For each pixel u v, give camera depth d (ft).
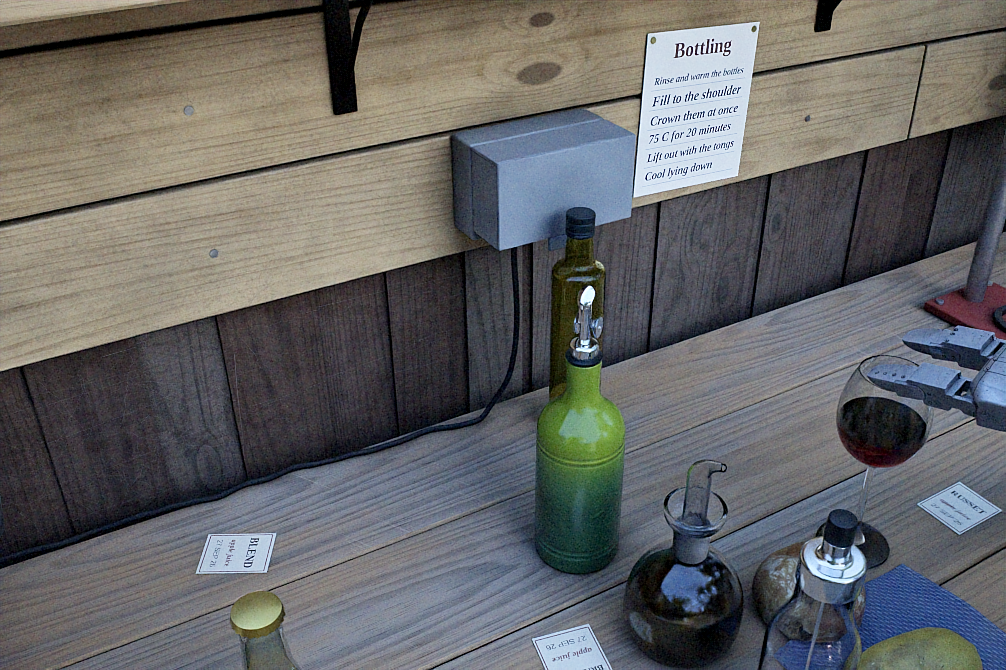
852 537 2.060
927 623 2.831
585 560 2.993
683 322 4.645
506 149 3.198
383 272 3.681
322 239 3.273
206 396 3.537
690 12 3.615
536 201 3.230
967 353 2.612
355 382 3.850
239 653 2.769
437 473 3.468
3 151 2.639
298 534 3.200
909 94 4.470
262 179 3.067
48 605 2.926
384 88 3.135
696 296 4.608
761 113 4.041
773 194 4.556
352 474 3.467
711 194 4.347
